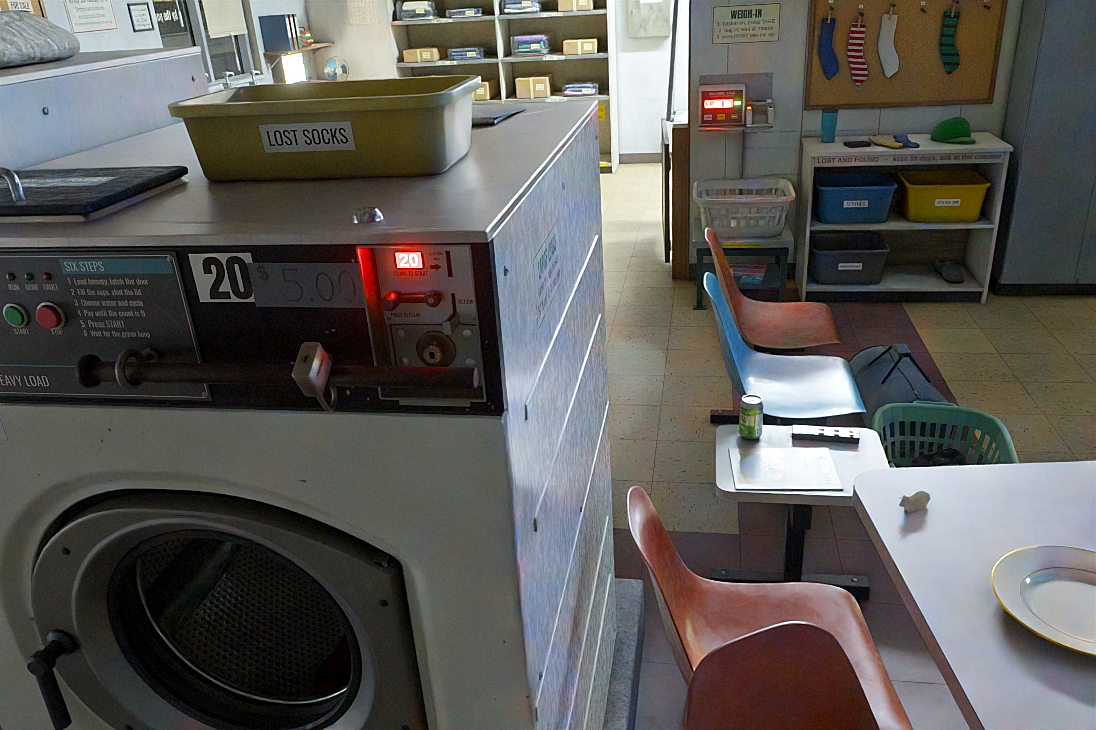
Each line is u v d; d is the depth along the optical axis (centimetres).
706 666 122.2
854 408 259.9
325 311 89.3
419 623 106.8
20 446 103.7
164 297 91.7
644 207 682.1
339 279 87.4
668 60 795.9
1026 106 421.8
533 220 104.6
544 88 783.2
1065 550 146.5
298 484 99.1
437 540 99.2
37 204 96.6
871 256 456.8
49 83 138.5
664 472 321.0
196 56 178.0
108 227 92.7
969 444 300.1
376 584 103.3
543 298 111.6
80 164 130.9
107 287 92.3
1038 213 436.7
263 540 103.3
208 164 110.3
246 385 94.9
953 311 447.7
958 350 403.7
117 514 105.5
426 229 84.2
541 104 162.1
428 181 104.7
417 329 91.9
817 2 443.5
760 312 340.9
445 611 103.6
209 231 88.5
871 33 445.4
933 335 421.2
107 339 95.2
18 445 103.7
